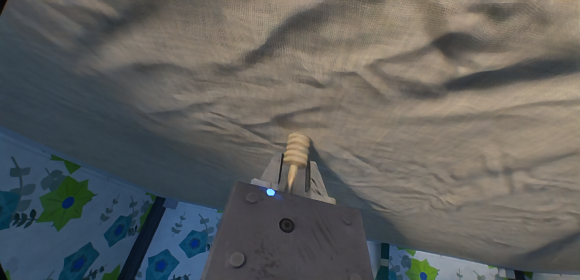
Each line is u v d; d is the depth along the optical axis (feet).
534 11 0.259
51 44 0.487
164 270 2.901
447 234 1.618
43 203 1.756
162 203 3.119
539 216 0.892
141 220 2.942
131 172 1.773
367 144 0.622
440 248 2.444
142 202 2.891
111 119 0.819
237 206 0.386
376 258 3.135
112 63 0.507
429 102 0.427
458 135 0.504
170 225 3.128
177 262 2.948
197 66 0.460
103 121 0.852
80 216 2.088
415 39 0.317
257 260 0.332
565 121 0.395
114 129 0.910
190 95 0.566
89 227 2.205
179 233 3.094
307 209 0.431
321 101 0.487
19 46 0.515
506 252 1.857
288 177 0.600
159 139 0.917
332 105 0.492
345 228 0.428
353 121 0.532
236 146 0.824
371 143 0.613
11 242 1.571
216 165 1.107
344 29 0.325
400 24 0.302
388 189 0.939
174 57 0.449
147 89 0.580
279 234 0.374
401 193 0.955
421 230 1.665
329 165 0.817
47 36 0.465
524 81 0.345
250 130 0.682
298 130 0.624
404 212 1.235
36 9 0.401
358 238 0.421
